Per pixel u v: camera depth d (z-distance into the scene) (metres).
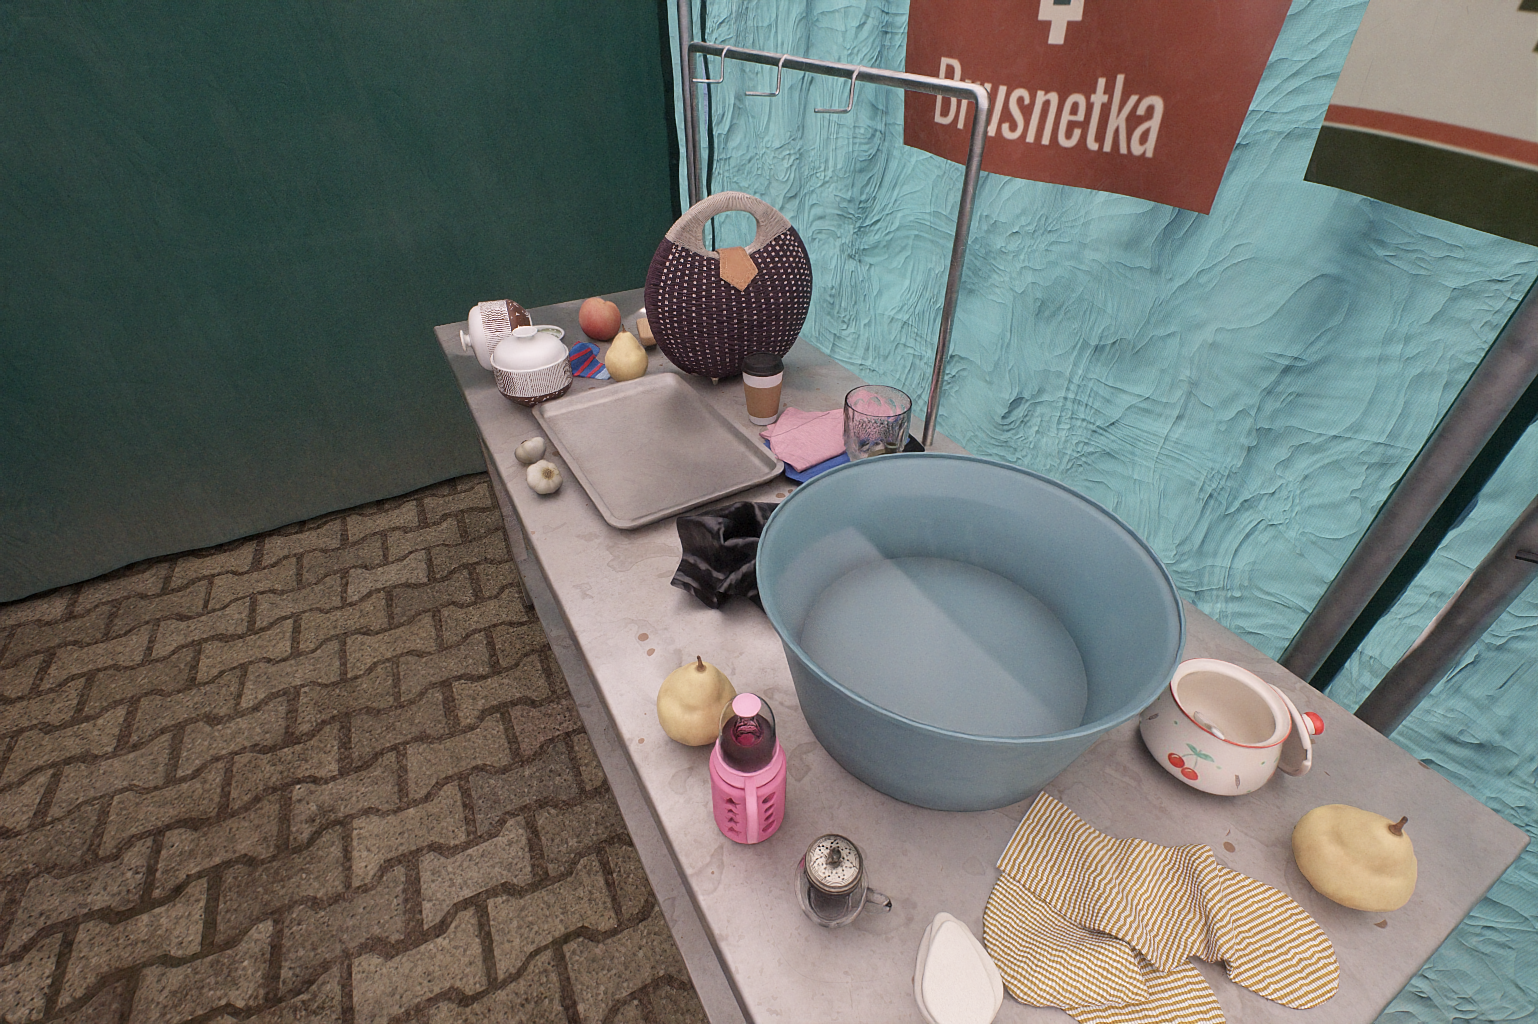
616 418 1.128
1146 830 0.587
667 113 2.067
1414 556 0.846
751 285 1.140
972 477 0.746
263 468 2.025
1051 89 1.007
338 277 1.866
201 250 1.695
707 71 1.976
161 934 1.246
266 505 2.078
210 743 1.560
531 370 1.092
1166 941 0.513
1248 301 0.922
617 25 1.869
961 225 0.869
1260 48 0.759
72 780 1.486
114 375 1.740
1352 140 0.713
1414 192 0.677
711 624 0.774
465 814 1.431
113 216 1.580
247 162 1.642
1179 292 0.999
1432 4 0.629
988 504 0.751
